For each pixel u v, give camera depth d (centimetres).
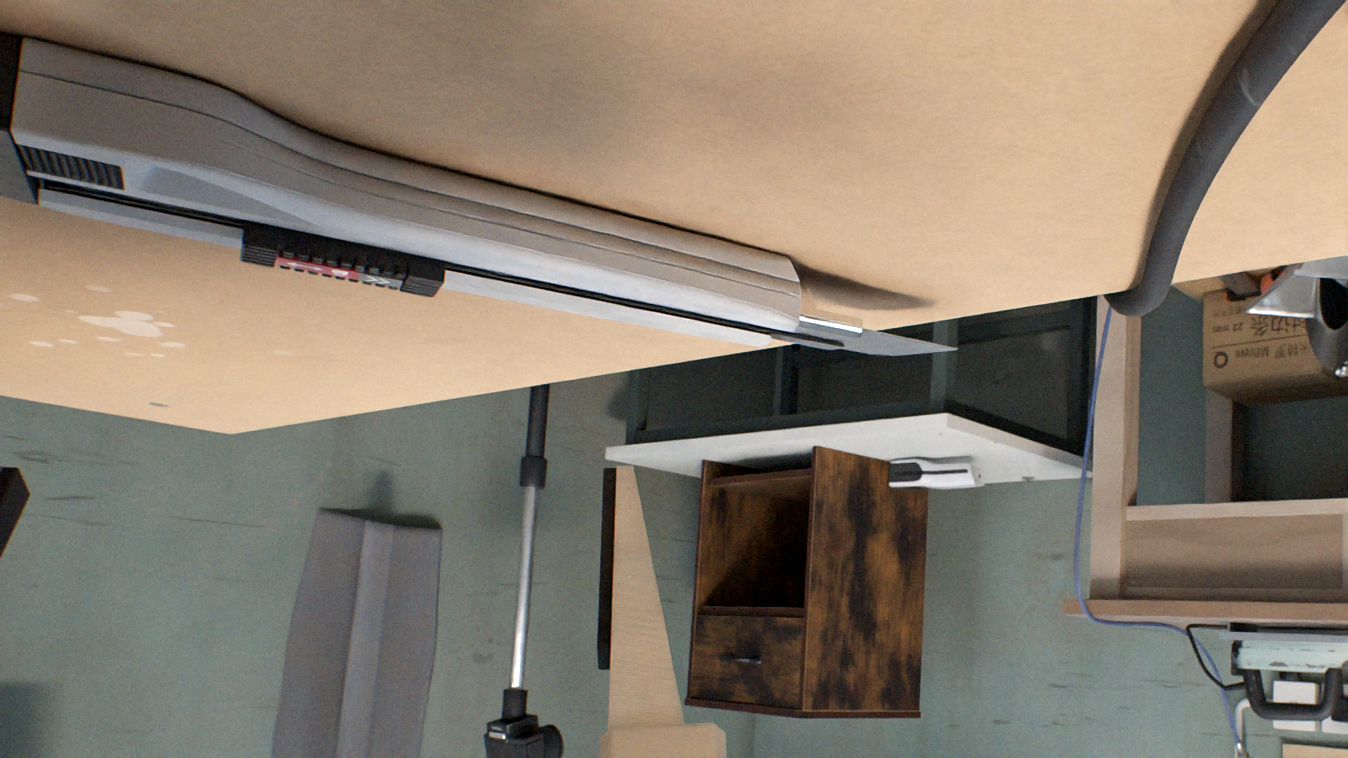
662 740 14.7
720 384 328.1
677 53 16.6
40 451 202.2
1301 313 152.1
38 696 200.7
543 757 199.8
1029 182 20.5
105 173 18.3
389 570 246.3
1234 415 247.6
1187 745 255.2
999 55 16.2
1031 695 280.3
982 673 289.4
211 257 27.2
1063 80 16.8
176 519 218.5
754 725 333.8
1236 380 224.2
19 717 198.5
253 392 43.2
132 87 17.6
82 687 205.8
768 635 247.6
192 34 16.8
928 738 296.9
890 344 27.1
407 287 22.1
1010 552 288.6
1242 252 23.4
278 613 232.3
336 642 239.8
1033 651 281.3
